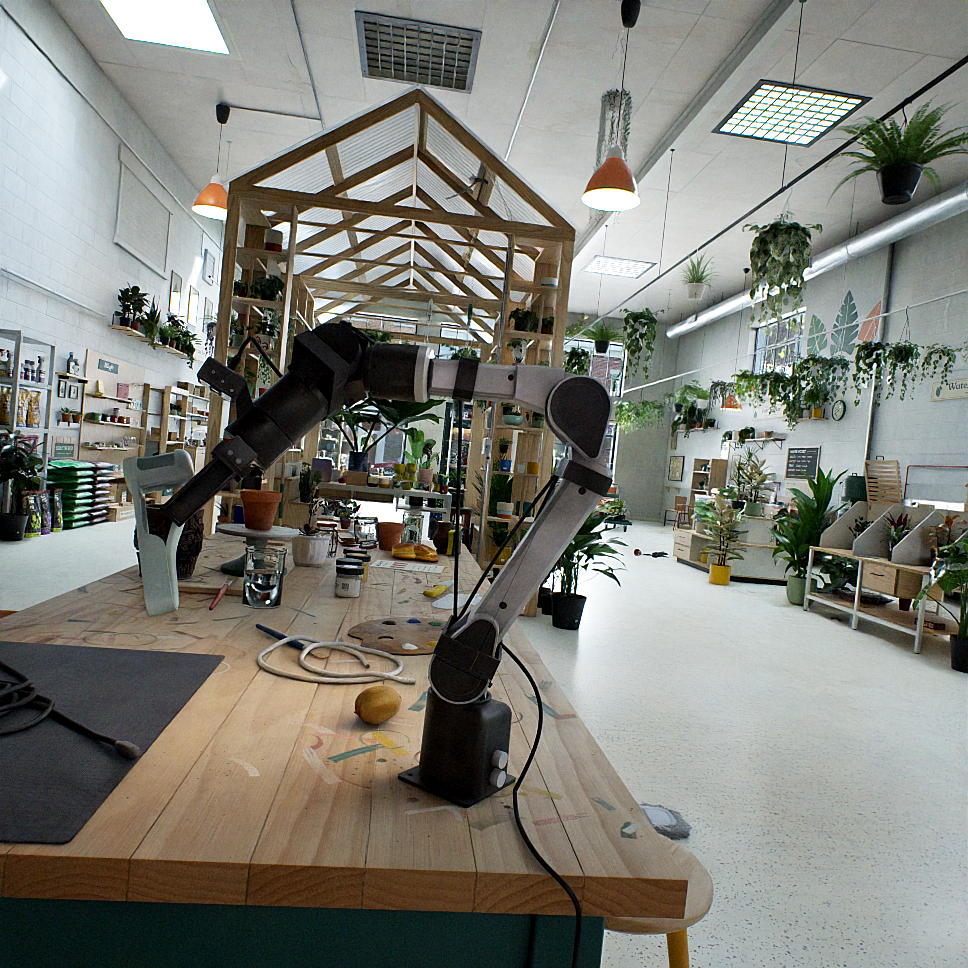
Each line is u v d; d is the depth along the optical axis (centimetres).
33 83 734.9
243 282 571.0
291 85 871.7
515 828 67.6
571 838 66.8
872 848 233.9
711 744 313.8
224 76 866.1
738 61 712.6
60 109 792.1
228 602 149.1
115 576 163.8
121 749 73.6
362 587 180.5
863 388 1151.5
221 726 84.7
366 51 786.0
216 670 104.8
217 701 92.5
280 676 105.0
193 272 1303.8
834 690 422.9
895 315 1091.2
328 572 197.4
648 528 1698.0
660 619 587.8
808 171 557.8
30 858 56.0
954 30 651.6
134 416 1084.9
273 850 59.9
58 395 847.9
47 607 130.6
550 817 70.5
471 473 1031.8
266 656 114.1
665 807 248.5
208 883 57.5
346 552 196.6
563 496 73.2
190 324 1314.6
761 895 200.2
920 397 1020.5
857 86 754.6
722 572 829.0
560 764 83.5
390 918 65.3
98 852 57.2
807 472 1285.9
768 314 1488.8
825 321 1277.5
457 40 782.8
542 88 821.0
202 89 904.1
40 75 746.2
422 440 1379.3
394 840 63.4
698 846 223.9
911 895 208.0
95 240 906.1
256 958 64.2
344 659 116.8
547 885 60.5
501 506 544.8
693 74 762.8
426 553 235.1
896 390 1072.5
